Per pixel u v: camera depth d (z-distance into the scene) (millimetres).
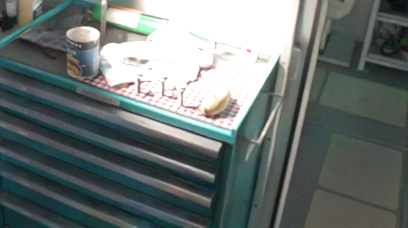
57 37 1704
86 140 1569
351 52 3842
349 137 2960
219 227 1446
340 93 3369
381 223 2383
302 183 2615
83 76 1529
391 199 2524
